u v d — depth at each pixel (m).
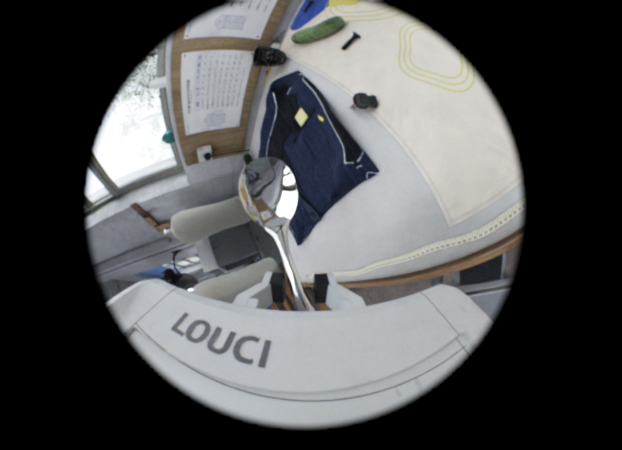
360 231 0.309
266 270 0.796
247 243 1.262
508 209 0.055
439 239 0.166
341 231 0.360
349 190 0.301
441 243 0.162
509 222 0.055
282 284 0.086
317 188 0.381
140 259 0.911
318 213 0.407
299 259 0.620
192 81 0.305
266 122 0.463
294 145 0.405
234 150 0.813
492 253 0.075
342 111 0.248
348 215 0.326
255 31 0.236
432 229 0.175
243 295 0.069
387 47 0.111
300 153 0.384
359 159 0.239
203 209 0.782
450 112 0.098
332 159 0.307
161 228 0.921
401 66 0.118
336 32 0.151
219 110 0.514
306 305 0.082
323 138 0.308
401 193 0.210
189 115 0.433
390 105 0.169
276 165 0.164
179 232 0.678
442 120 0.114
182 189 0.817
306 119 0.331
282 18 0.214
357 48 0.150
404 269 0.232
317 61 0.230
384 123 0.192
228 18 0.135
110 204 0.412
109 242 0.478
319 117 0.292
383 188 0.237
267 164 0.164
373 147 0.227
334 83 0.230
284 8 0.164
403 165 0.193
